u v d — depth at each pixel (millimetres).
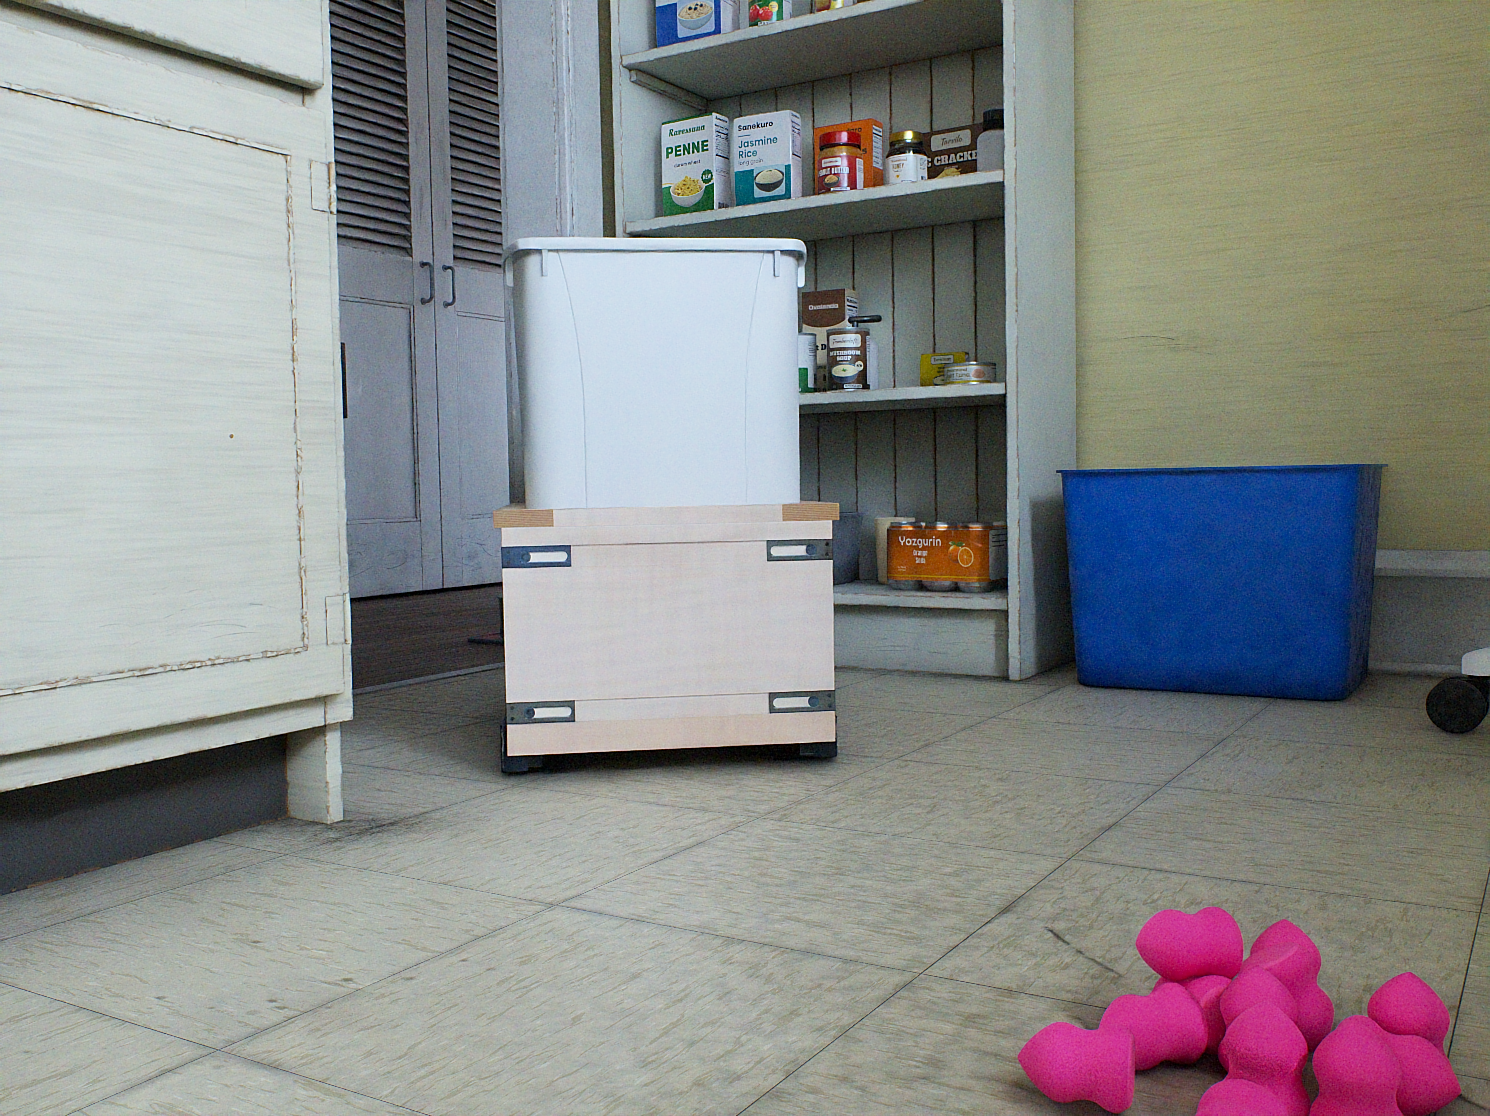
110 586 1074
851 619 2328
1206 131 2264
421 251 4064
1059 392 2291
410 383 4042
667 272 1495
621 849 1204
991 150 2212
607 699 1490
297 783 1335
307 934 990
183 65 1148
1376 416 2154
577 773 1523
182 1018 837
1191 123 2276
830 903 1040
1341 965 890
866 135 2459
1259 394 2243
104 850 1176
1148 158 2316
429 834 1268
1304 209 2192
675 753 1625
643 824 1291
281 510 1215
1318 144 2176
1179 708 1870
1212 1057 754
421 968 916
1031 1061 696
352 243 3855
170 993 879
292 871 1154
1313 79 2175
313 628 1247
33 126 1017
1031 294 2169
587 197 2508
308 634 1242
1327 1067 647
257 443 1192
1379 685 2036
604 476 1498
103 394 1067
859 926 985
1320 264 2184
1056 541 2286
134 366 1090
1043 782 1436
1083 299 2387
